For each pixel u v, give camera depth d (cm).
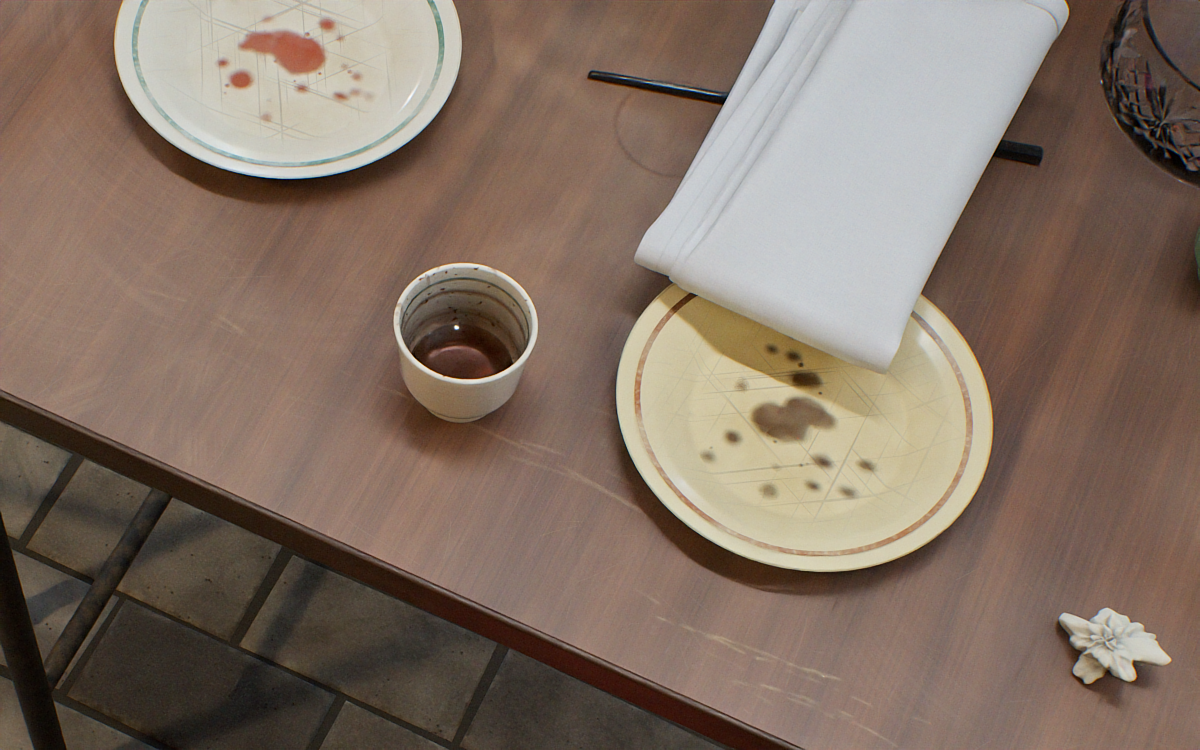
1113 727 97.3
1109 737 97.1
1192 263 109.4
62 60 112.7
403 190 109.6
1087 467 103.6
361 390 104.1
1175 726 97.5
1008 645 99.0
